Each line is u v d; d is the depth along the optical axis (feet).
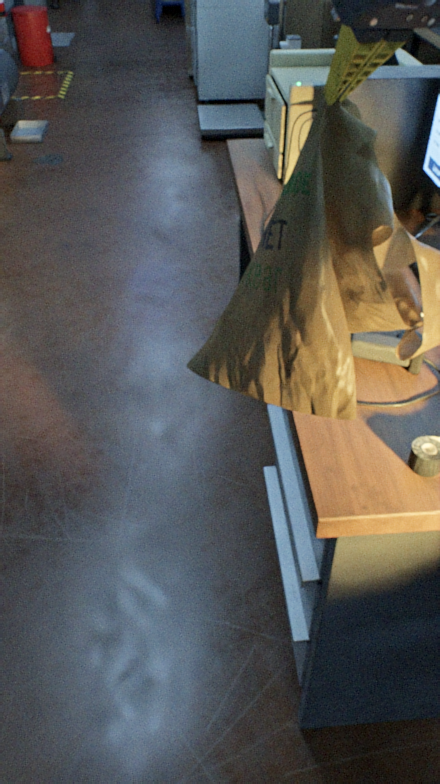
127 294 8.517
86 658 4.625
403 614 3.300
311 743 4.180
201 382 7.079
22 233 9.912
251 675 4.529
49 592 5.042
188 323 7.983
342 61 1.848
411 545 2.893
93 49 19.640
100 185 11.386
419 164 4.555
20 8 17.262
